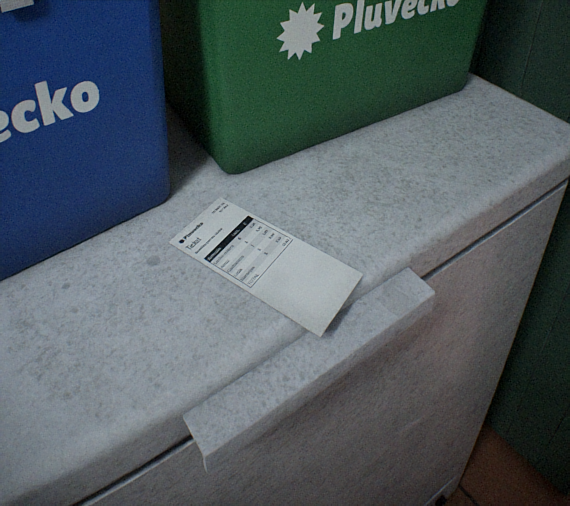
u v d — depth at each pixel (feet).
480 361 2.607
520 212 2.144
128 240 1.689
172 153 2.051
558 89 2.870
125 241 1.686
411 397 2.247
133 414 1.254
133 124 1.600
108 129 1.553
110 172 1.623
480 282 2.163
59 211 1.569
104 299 1.510
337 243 1.688
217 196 1.857
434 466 2.958
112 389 1.298
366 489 2.429
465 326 2.273
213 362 1.363
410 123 2.239
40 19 1.298
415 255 1.707
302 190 1.888
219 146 1.893
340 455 2.059
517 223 2.134
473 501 3.682
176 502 1.503
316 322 1.453
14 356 1.357
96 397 1.280
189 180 1.924
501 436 4.025
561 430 3.513
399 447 2.438
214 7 1.593
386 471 2.482
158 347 1.392
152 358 1.367
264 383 1.387
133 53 1.497
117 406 1.264
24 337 1.405
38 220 1.537
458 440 3.015
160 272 1.588
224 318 1.464
